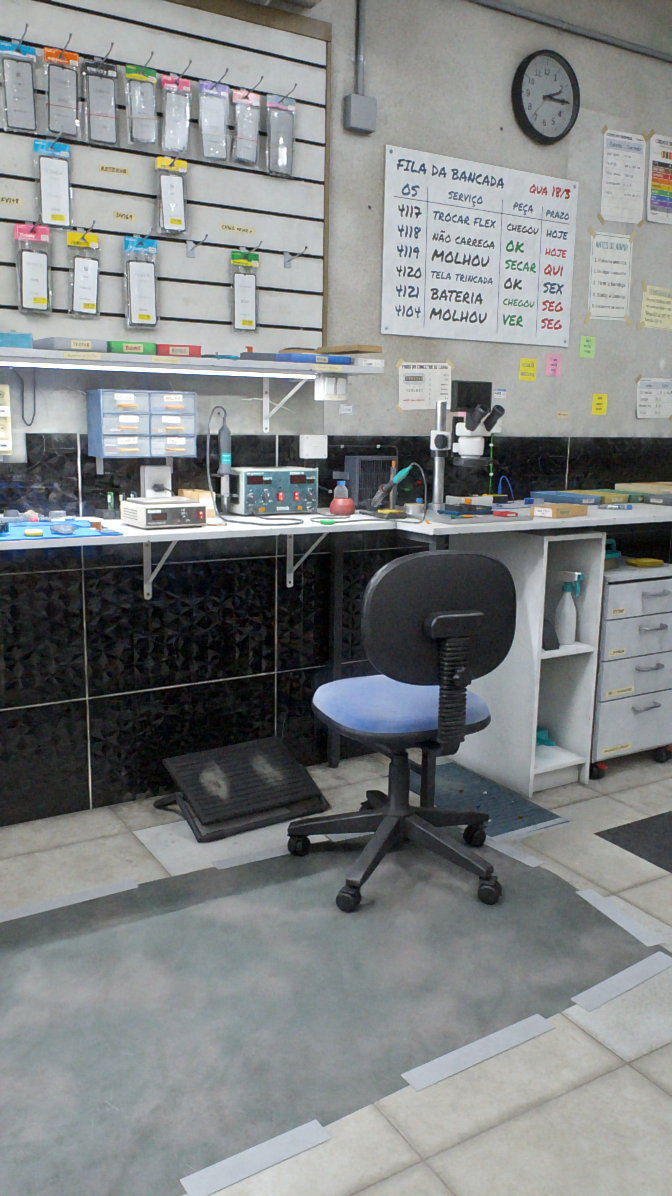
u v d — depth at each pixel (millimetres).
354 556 3042
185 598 2762
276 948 2029
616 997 1879
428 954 2017
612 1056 1704
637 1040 1749
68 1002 1831
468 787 2933
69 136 2369
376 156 2841
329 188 2780
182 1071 1644
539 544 2724
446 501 3095
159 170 2478
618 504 3260
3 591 2491
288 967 1960
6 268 2347
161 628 2741
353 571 3050
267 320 2732
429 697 2317
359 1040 1734
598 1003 1856
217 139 2538
